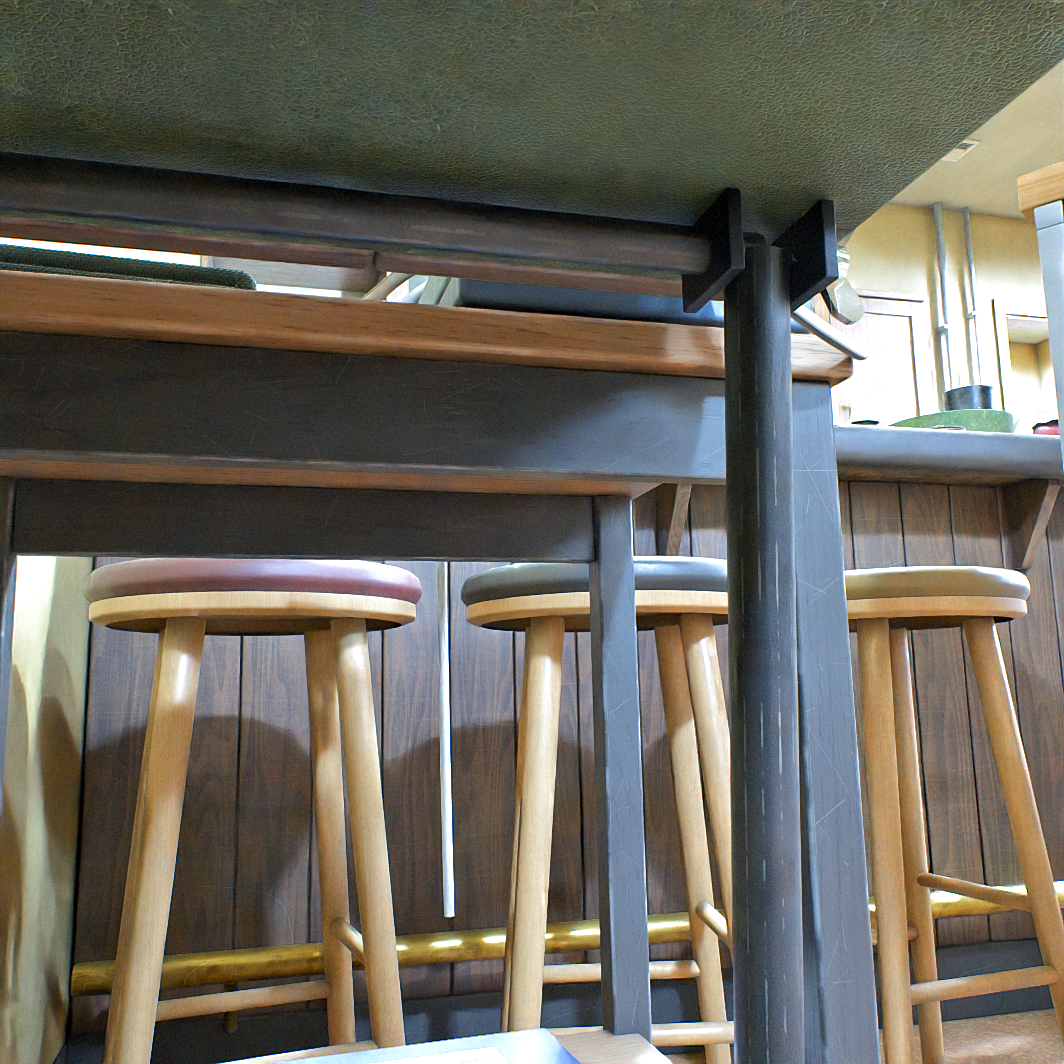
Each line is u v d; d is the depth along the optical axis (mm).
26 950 1060
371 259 417
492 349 464
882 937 1064
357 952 1003
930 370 4294
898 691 1343
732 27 275
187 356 440
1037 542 1737
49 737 1145
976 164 4075
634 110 313
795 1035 353
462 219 347
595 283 443
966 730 1692
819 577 495
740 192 362
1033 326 4564
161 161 336
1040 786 1711
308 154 334
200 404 438
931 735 1673
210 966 1216
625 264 369
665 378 499
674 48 283
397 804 1432
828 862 471
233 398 443
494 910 1442
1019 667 1740
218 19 267
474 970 1421
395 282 530
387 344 452
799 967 357
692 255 370
